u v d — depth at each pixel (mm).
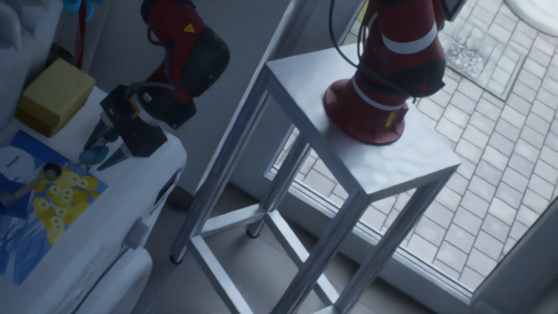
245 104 2589
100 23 2784
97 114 2086
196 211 2872
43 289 1772
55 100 1958
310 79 2518
